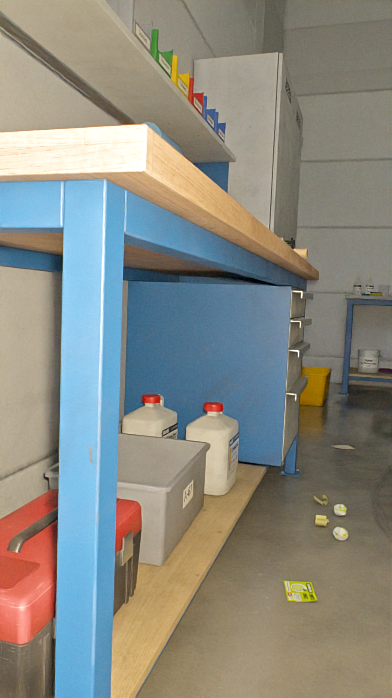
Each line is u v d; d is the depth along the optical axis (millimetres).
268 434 1913
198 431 1609
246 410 1930
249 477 1795
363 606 1368
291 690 1060
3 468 1448
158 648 902
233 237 921
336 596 1410
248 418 1930
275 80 2608
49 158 492
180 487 1268
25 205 528
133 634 932
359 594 1424
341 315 5253
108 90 1656
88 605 540
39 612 727
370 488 2263
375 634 1253
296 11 5169
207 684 1067
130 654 880
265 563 1573
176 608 1016
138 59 1432
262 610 1332
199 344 1962
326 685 1078
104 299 514
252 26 3951
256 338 1900
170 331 1991
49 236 1026
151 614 994
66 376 528
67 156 486
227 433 1606
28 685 716
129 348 2043
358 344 5227
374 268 5134
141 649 893
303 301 2254
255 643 1201
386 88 4990
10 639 703
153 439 1555
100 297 512
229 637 1219
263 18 4286
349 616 1321
